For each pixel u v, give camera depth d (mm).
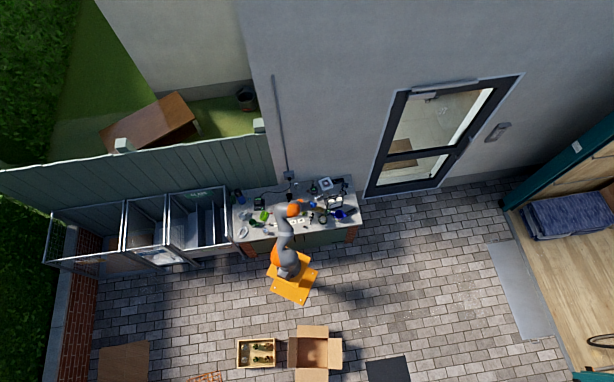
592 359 3544
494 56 2369
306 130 2870
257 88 2332
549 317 3737
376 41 2103
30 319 3251
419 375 3573
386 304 3898
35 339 3274
